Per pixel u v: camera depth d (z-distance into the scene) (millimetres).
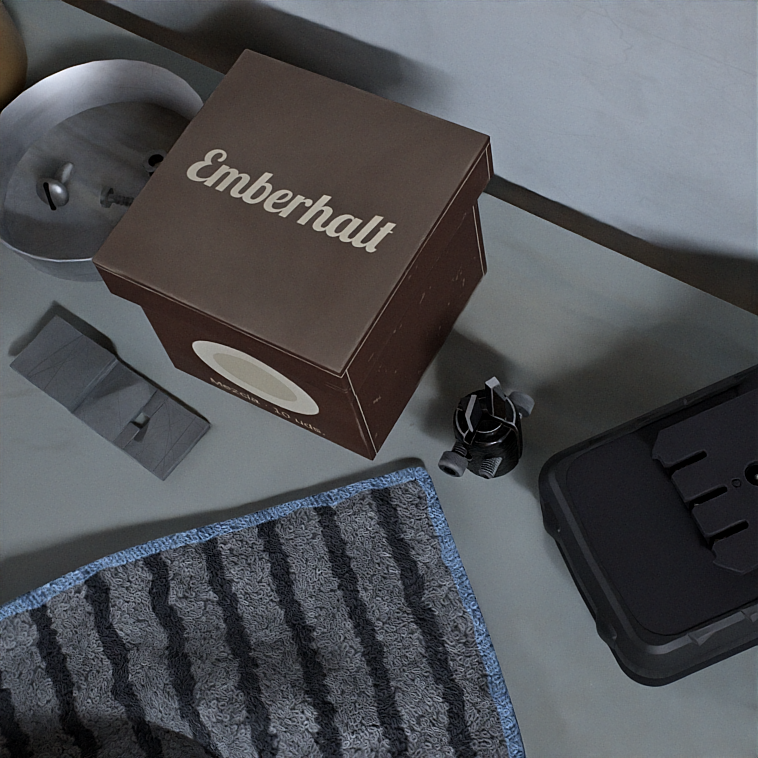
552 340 448
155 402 460
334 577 418
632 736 385
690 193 449
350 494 431
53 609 421
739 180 428
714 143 420
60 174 504
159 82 514
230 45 557
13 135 516
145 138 517
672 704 388
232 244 399
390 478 431
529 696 395
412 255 387
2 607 416
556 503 393
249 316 385
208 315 389
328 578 418
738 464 379
